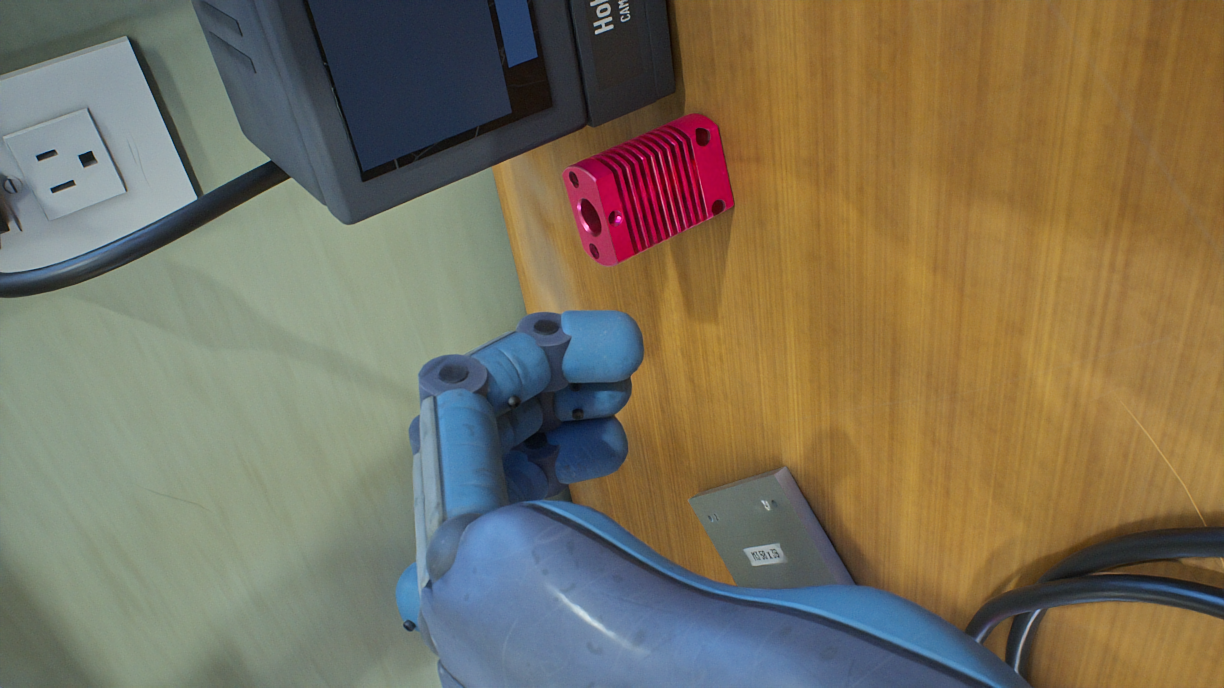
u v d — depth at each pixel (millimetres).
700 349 363
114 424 411
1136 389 210
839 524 337
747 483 366
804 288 292
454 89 250
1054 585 243
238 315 424
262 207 410
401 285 466
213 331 420
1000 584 279
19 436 390
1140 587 223
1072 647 265
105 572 436
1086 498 236
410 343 483
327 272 440
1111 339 209
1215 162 173
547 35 260
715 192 297
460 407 171
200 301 411
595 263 403
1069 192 201
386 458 503
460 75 249
